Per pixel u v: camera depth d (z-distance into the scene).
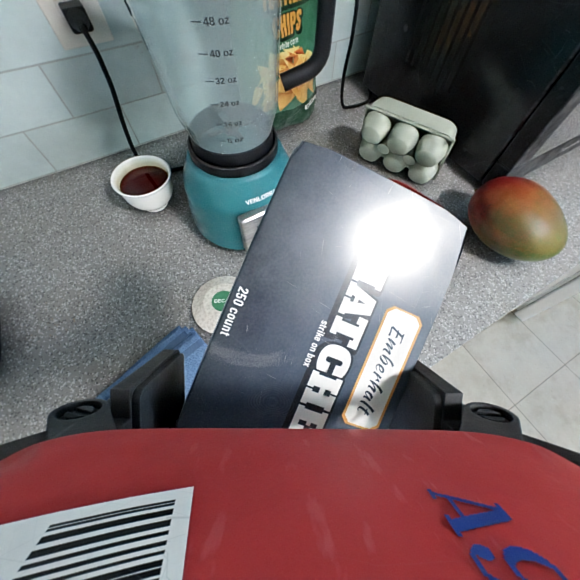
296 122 0.618
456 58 0.486
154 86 0.525
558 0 0.364
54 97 0.468
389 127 0.508
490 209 0.441
